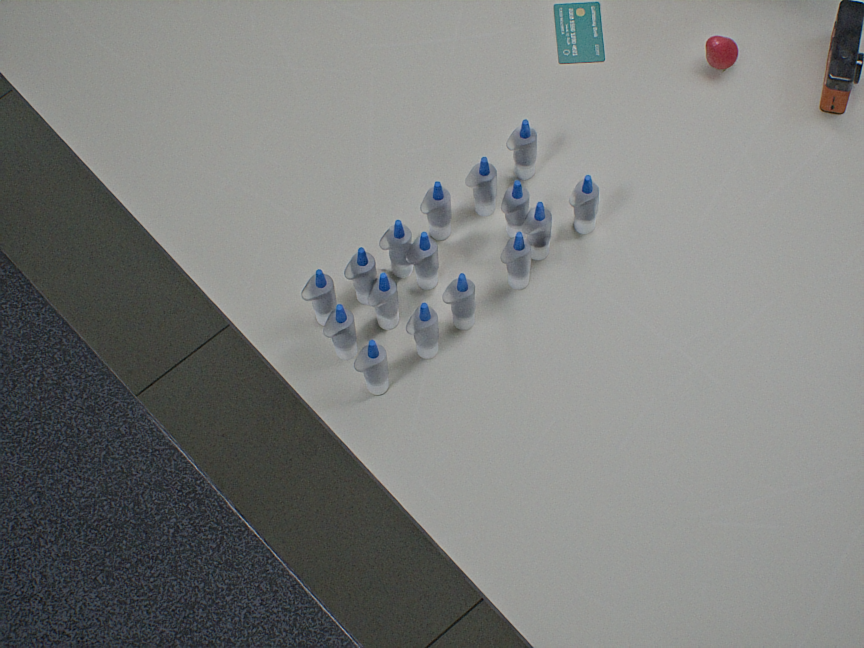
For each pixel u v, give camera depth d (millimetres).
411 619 2698
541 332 1996
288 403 2868
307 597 1575
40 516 1617
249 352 2912
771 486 1905
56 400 1670
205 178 2101
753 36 2174
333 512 2780
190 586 1583
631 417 1946
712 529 1884
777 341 1984
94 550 1600
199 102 2150
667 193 2075
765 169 2086
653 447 1929
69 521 1614
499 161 2101
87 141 2129
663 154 2100
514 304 2013
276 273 2040
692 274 2025
